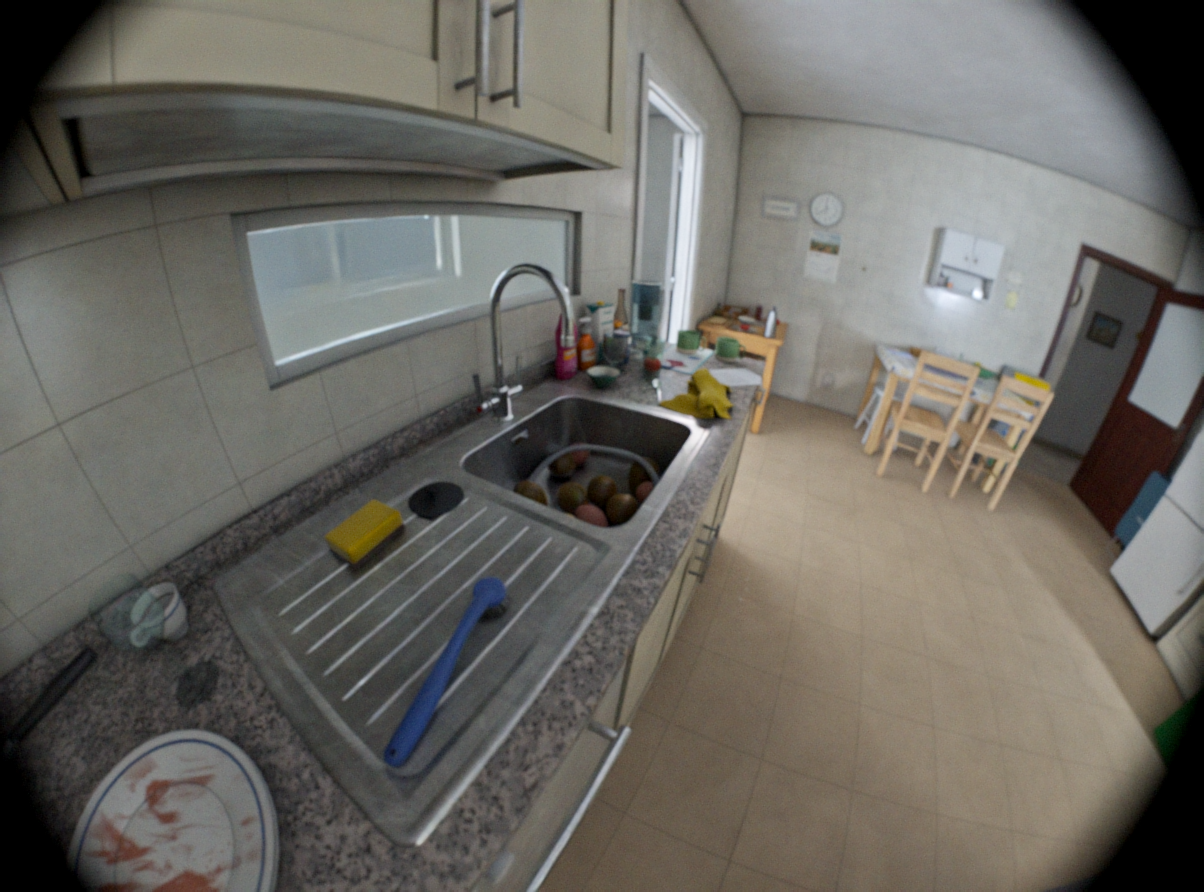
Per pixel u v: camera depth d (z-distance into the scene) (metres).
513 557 0.543
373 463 0.715
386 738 0.306
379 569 0.504
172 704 0.266
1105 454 1.778
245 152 0.307
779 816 0.793
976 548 1.678
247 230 0.411
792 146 2.493
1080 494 2.021
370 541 0.515
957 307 2.342
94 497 0.289
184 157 0.250
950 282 2.237
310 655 0.371
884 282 2.617
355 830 0.223
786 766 0.921
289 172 0.405
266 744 0.267
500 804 0.264
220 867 0.152
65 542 0.255
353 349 0.651
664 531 0.592
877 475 2.367
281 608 0.421
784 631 1.374
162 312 0.328
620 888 0.666
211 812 0.186
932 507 2.039
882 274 2.598
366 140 0.389
